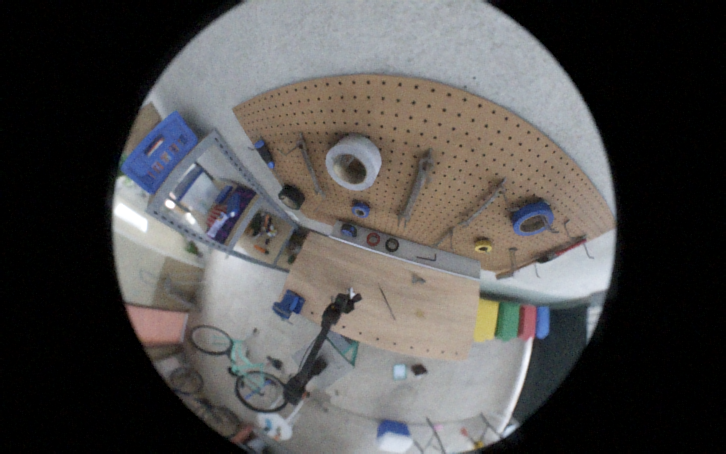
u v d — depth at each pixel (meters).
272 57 0.122
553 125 0.068
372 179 0.264
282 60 0.131
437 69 0.112
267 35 0.079
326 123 0.234
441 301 0.777
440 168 0.243
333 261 0.944
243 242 0.978
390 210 0.439
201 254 1.819
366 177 0.265
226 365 0.946
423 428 0.603
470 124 0.147
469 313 0.711
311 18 0.066
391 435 0.499
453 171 0.235
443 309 0.750
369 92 0.162
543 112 0.068
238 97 0.200
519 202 0.205
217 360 0.943
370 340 0.691
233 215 0.587
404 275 0.881
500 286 0.836
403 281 0.862
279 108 0.214
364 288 0.851
